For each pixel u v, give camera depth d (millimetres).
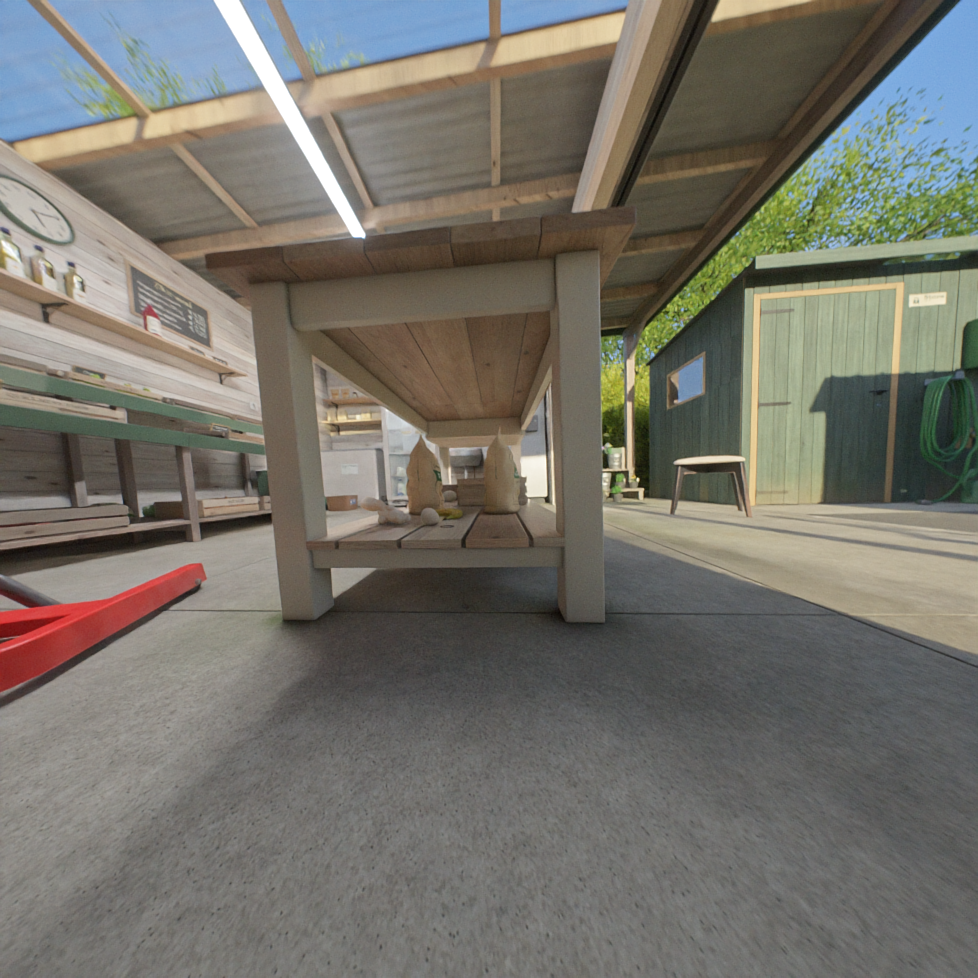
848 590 635
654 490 3702
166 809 240
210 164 1665
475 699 351
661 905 178
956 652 411
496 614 575
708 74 1440
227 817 233
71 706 361
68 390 1310
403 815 231
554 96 1483
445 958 160
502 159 1753
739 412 2365
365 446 4027
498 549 540
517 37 1245
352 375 846
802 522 1507
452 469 3949
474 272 505
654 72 1068
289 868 201
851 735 287
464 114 1528
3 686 367
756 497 2377
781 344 2273
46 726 331
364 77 1309
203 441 1560
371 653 455
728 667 395
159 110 1414
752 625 502
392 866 200
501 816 228
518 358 894
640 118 1204
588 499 509
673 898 180
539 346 818
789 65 1425
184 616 612
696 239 2345
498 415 1653
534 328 720
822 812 223
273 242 2048
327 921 176
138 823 231
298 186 1808
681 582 715
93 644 473
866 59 1276
